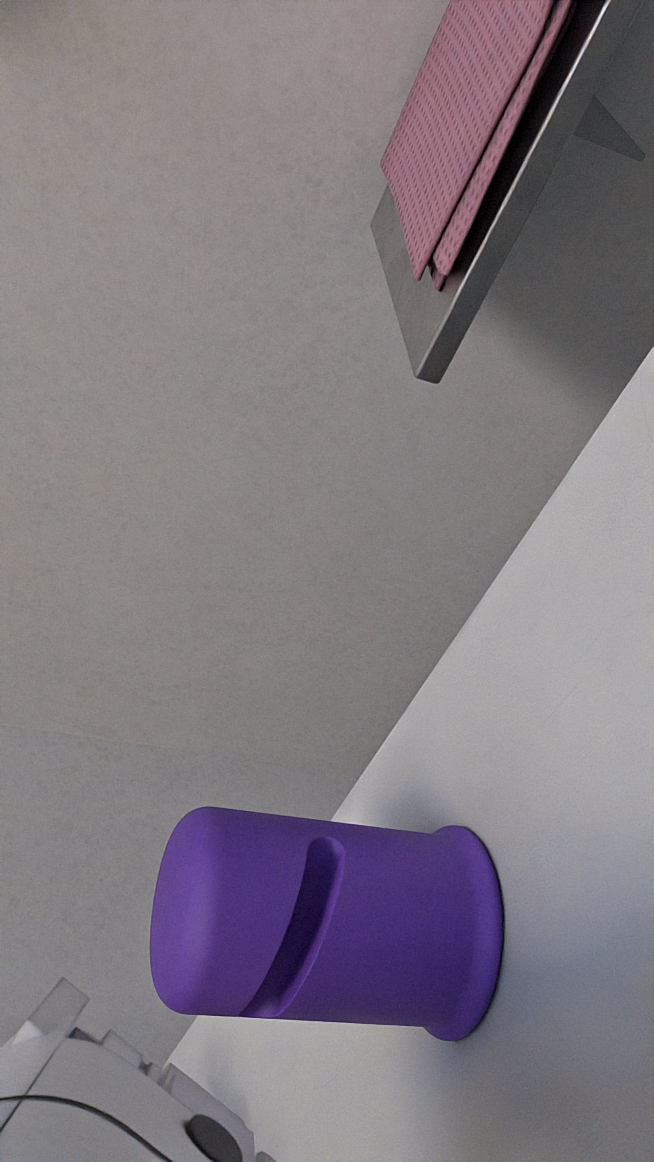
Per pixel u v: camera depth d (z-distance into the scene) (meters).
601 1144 0.168
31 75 0.554
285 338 0.687
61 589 0.830
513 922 0.206
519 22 0.440
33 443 0.726
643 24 0.569
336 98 0.580
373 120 0.591
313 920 0.206
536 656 0.219
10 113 0.567
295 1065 0.299
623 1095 0.166
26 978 0.786
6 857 0.852
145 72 0.559
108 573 0.823
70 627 0.863
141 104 0.571
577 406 0.753
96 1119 0.072
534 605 0.225
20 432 0.718
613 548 0.200
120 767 0.960
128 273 0.642
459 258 0.481
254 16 0.545
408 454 0.769
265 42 0.555
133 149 0.588
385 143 0.601
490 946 0.207
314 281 0.659
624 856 0.178
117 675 0.913
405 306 0.539
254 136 0.590
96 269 0.638
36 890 0.841
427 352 0.496
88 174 0.595
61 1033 0.089
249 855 0.198
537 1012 0.192
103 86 0.562
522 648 0.226
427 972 0.204
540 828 0.204
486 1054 0.206
